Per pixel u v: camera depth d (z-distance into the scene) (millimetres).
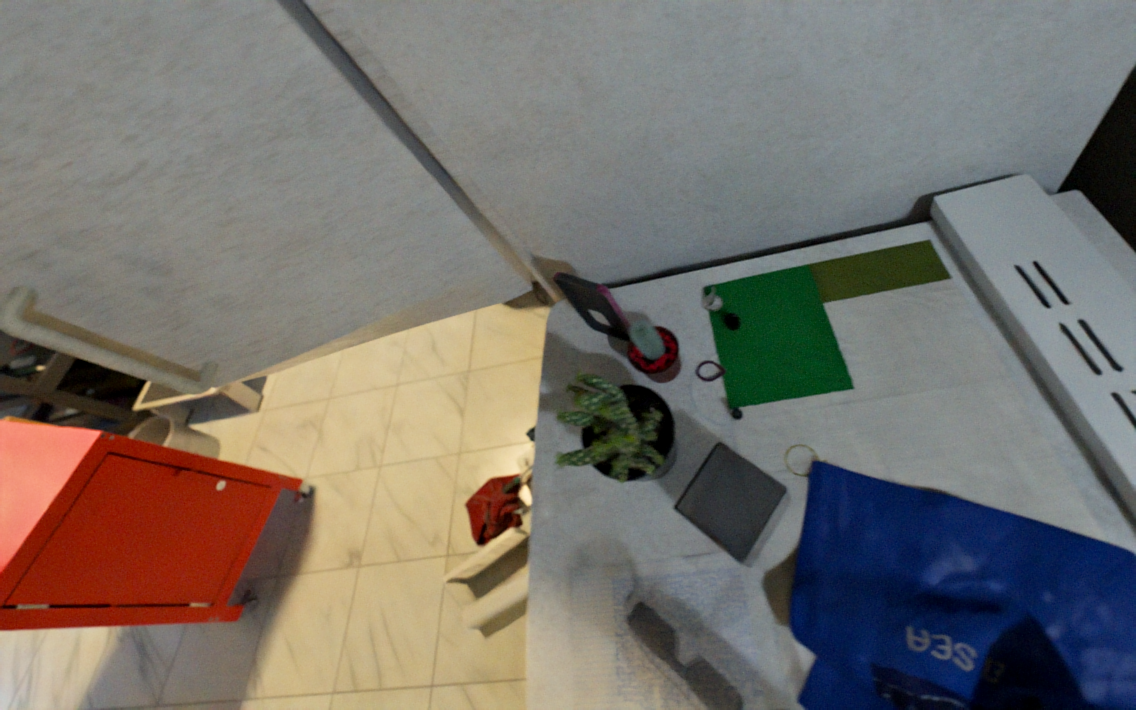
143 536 1312
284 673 1454
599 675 485
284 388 2095
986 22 476
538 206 639
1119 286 530
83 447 1229
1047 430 502
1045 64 520
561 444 631
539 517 587
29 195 429
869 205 688
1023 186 626
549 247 710
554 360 705
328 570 1596
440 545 1544
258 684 1456
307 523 1710
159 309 557
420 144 580
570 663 498
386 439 1817
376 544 1601
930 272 628
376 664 1403
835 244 690
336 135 498
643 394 568
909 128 578
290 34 425
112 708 1530
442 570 1500
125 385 2086
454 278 698
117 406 2050
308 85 457
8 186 419
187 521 1408
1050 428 502
